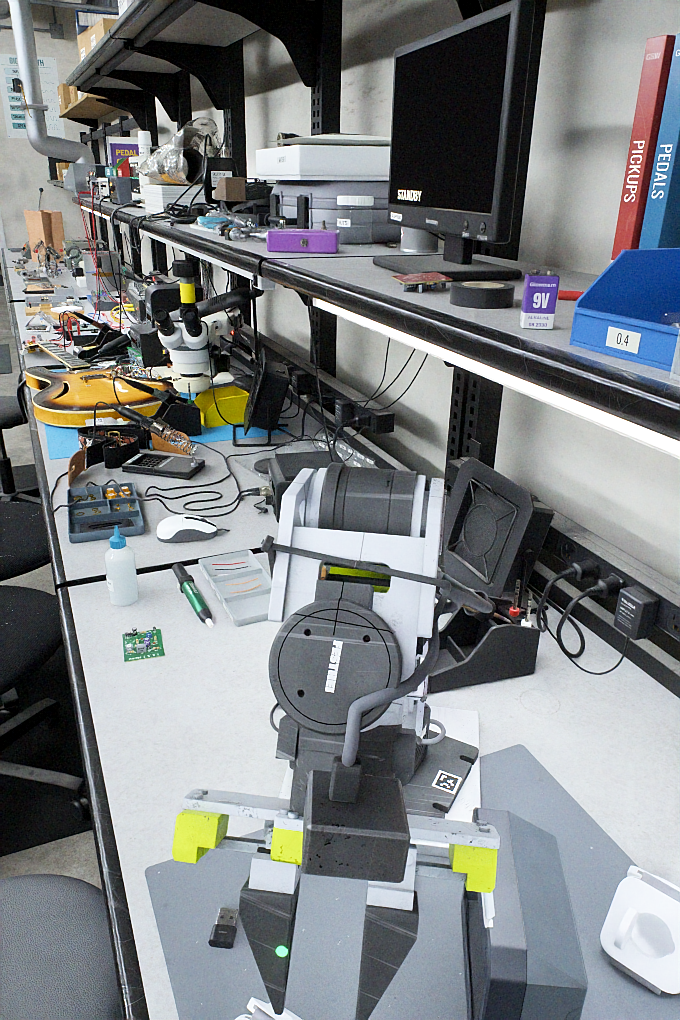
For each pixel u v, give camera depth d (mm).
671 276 601
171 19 1831
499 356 605
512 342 595
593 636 1102
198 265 1859
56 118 6265
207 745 876
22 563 1947
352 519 388
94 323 2665
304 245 1217
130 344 2590
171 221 1897
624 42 1097
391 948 355
